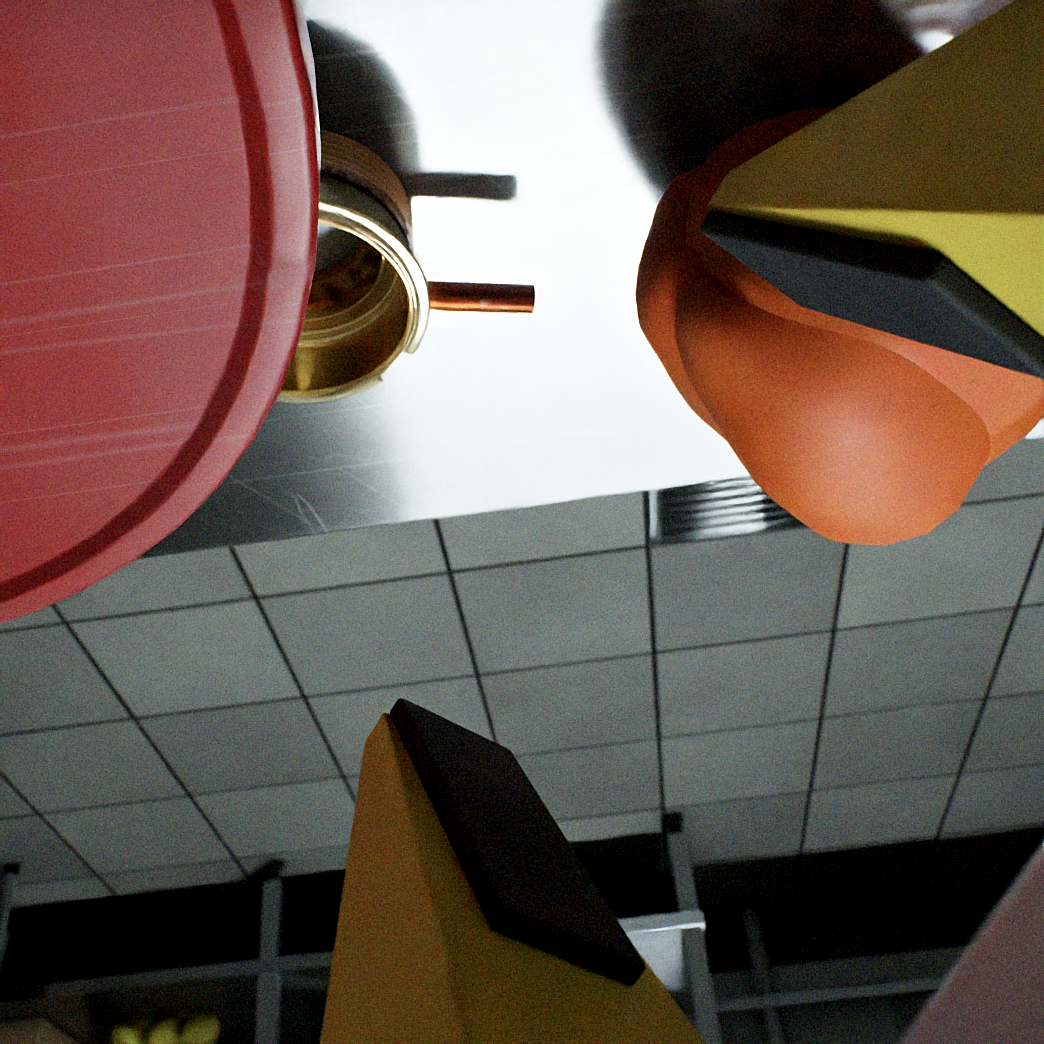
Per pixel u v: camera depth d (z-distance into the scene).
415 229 0.278
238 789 2.402
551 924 0.084
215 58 0.120
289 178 0.129
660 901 2.971
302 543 1.819
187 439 0.161
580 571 1.915
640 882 2.875
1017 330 0.079
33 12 0.115
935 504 0.248
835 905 3.057
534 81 0.251
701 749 2.389
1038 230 0.063
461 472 0.343
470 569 1.897
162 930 2.919
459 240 0.281
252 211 0.134
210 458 0.161
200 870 2.674
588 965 0.086
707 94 0.256
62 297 0.141
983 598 2.043
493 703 2.207
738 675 2.185
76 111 0.123
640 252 0.287
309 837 2.581
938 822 2.718
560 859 0.097
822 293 0.099
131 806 2.425
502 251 0.284
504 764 0.111
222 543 0.360
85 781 2.336
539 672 2.136
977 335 0.081
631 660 2.125
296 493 0.345
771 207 0.092
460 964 0.076
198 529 0.355
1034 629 2.128
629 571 1.924
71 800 2.391
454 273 0.288
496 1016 0.072
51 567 0.178
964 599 2.042
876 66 0.253
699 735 2.345
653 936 2.476
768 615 2.043
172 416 0.157
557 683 2.168
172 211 0.133
